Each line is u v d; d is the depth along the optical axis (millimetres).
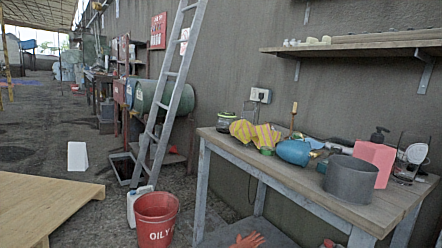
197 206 1217
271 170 728
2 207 1471
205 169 1162
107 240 1444
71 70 11065
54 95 6635
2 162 2311
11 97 5130
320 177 694
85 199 1649
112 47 6129
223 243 1282
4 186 1702
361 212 522
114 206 1794
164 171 2496
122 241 1449
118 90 2991
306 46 1006
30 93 6542
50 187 1753
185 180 2342
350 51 911
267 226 1471
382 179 651
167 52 1938
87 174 2251
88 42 6739
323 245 1016
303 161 729
